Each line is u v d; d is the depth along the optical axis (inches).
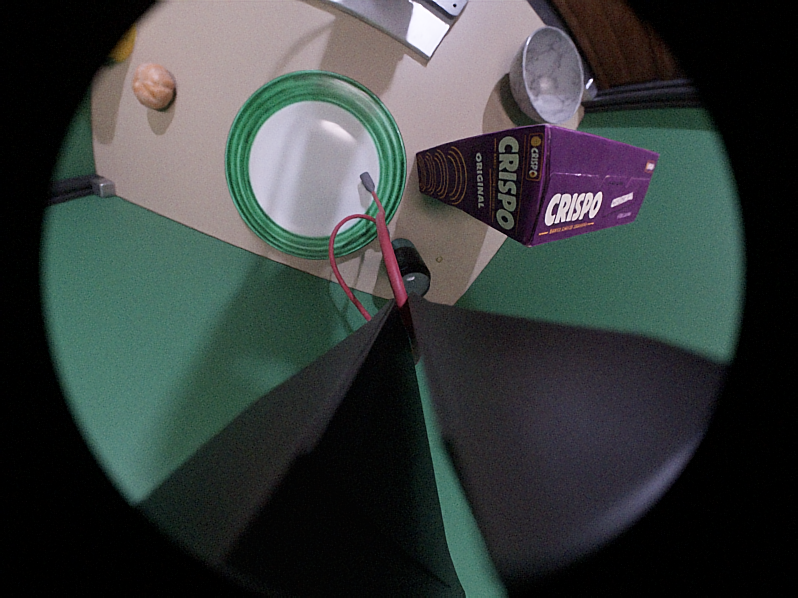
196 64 4.02
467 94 7.35
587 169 2.34
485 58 6.19
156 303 4.46
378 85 6.77
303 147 7.64
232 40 3.99
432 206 10.85
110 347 2.39
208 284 6.80
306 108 6.56
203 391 3.77
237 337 5.98
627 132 5.27
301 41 4.91
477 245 13.00
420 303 2.05
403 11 4.49
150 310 4.13
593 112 7.16
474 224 11.98
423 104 7.54
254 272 9.28
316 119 7.02
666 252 3.67
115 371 2.17
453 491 4.50
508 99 7.52
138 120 4.17
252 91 5.70
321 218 9.88
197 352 4.50
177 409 2.88
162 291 4.94
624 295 5.07
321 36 4.96
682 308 2.81
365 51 5.71
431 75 6.70
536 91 7.08
